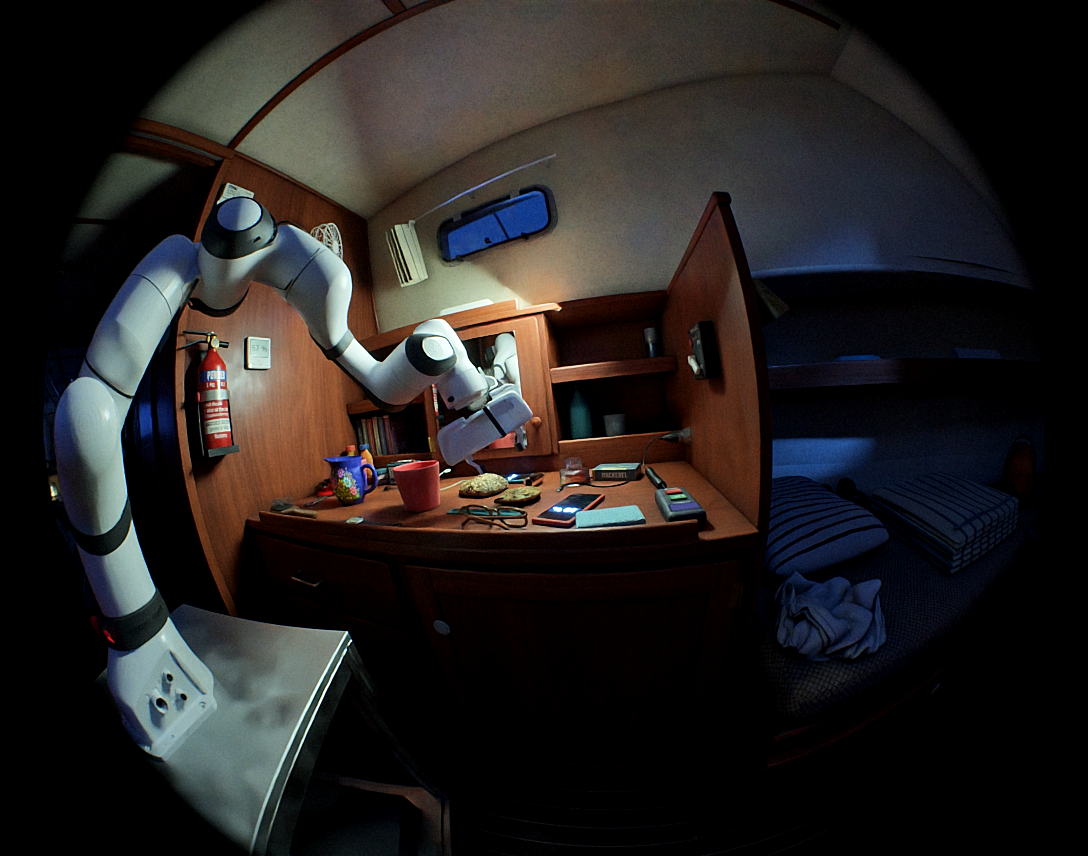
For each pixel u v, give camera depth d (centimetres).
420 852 17.1
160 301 15.7
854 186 37.1
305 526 52.7
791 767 19.0
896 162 22.3
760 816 19.3
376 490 87.6
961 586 15.2
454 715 53.0
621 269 82.0
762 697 28.5
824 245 50.7
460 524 54.5
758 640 38.4
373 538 48.2
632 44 35.5
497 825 34.0
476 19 25.9
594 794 43.8
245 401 63.1
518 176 82.0
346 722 64.2
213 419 47.0
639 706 41.7
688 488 58.8
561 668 43.6
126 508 11.4
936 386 50.3
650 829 28.2
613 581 39.6
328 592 52.8
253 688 18.1
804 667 26.3
